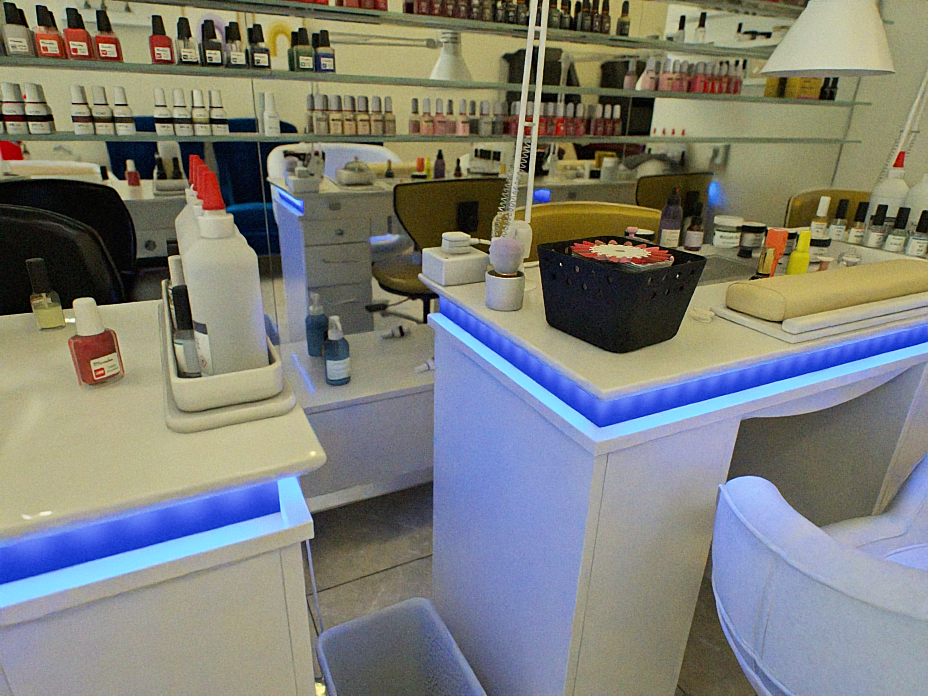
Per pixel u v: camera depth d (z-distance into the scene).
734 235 1.133
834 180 2.089
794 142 1.823
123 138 1.034
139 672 0.455
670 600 0.788
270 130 1.157
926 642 0.385
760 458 1.177
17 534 0.357
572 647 0.720
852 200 1.694
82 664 0.430
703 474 0.715
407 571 1.379
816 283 0.736
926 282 0.819
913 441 0.964
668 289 0.624
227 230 0.451
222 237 0.452
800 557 0.477
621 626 0.755
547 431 0.688
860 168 2.005
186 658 0.470
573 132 1.477
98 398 0.508
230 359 0.472
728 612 0.590
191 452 0.433
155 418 0.478
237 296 0.457
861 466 0.997
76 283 0.888
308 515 0.472
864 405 0.977
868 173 1.985
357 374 1.413
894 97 1.882
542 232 1.247
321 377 1.392
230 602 0.470
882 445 0.961
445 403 0.960
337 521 1.539
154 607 0.441
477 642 0.993
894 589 0.408
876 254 1.030
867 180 1.991
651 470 0.664
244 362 0.478
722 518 0.606
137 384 0.535
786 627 0.492
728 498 0.588
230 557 0.444
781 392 0.711
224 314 0.457
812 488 1.085
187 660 0.471
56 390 0.520
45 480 0.396
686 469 0.695
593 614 0.715
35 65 0.992
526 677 0.840
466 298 0.808
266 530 0.454
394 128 1.271
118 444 0.440
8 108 0.967
